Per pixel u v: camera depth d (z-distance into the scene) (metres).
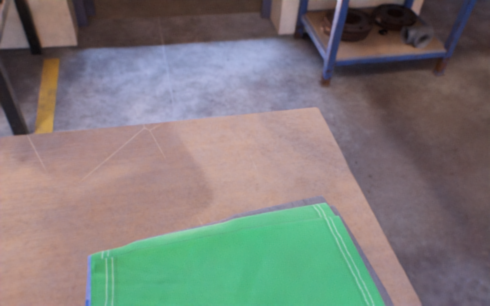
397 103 1.925
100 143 0.534
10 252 0.426
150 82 1.910
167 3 2.401
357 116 1.846
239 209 0.479
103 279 0.395
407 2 2.250
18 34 1.971
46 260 0.423
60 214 0.460
